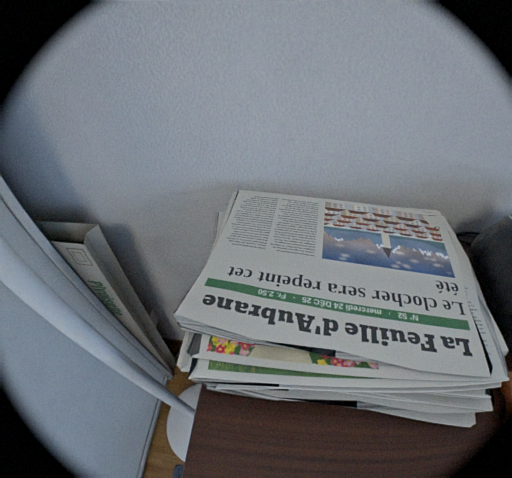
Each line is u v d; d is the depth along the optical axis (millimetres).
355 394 254
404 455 240
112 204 539
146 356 819
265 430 263
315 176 441
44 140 431
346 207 385
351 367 236
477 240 348
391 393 250
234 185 472
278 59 316
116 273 561
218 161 439
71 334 273
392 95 331
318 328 258
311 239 342
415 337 250
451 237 345
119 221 578
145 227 584
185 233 585
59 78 345
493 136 346
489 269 306
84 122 402
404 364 233
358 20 272
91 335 298
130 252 663
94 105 379
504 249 292
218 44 308
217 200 503
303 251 327
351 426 263
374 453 244
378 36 281
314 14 273
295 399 254
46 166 476
